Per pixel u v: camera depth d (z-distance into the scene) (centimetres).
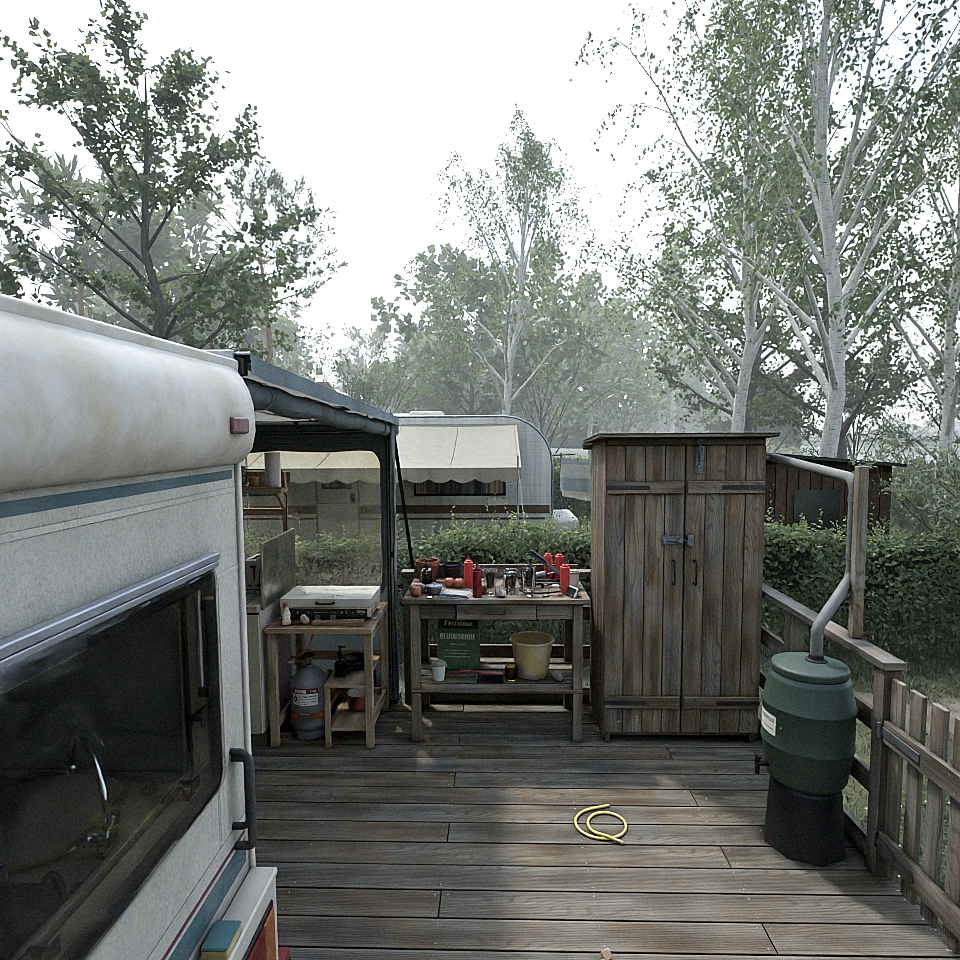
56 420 89.3
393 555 419.7
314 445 420.9
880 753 255.1
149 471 121.0
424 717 408.5
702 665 367.8
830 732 259.2
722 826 293.3
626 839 284.5
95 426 98.1
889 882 255.7
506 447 812.9
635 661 368.8
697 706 368.3
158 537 129.5
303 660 384.9
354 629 360.1
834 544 621.6
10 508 89.8
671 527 362.1
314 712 377.8
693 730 370.9
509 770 343.5
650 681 369.4
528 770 343.4
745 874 261.2
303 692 375.6
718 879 258.4
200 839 147.0
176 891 135.8
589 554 646.5
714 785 327.4
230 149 1444.2
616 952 222.9
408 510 920.8
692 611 365.5
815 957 219.5
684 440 358.1
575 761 352.4
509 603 366.3
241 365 168.1
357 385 2716.3
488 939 228.6
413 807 310.0
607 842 282.5
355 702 382.3
